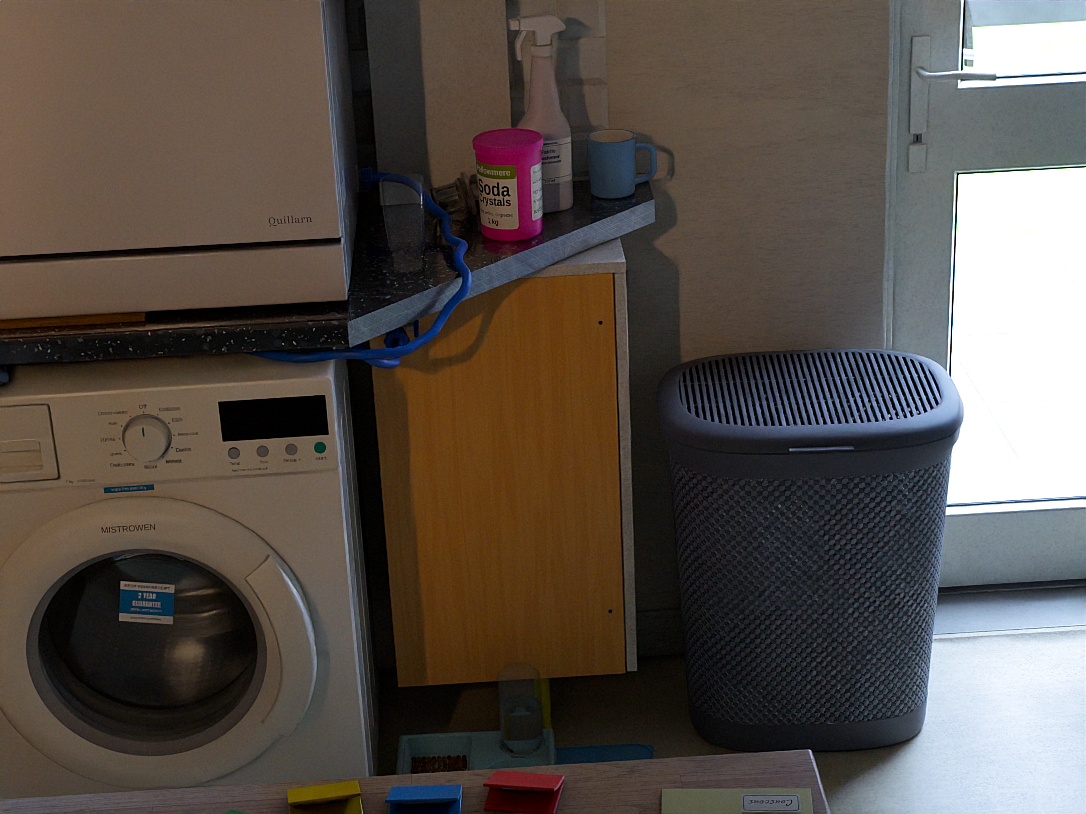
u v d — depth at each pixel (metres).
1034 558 3.912
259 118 2.787
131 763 3.025
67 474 2.877
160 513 2.872
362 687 3.117
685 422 3.240
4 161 2.794
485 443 3.263
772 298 3.510
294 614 2.913
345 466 3.030
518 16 3.290
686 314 3.514
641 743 3.500
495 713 3.607
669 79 3.350
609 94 3.355
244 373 2.866
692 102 3.367
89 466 2.874
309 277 2.882
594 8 3.290
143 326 2.868
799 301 3.514
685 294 3.499
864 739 3.434
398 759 3.388
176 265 2.867
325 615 2.995
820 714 3.410
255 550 2.907
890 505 3.244
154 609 3.025
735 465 3.208
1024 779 3.354
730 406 3.284
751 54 3.339
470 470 3.281
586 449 3.275
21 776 3.071
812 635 3.343
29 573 2.887
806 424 3.206
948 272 3.675
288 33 2.743
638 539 3.681
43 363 2.932
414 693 3.679
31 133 2.781
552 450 3.273
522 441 3.265
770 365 3.429
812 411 3.533
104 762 3.018
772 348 3.546
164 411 2.848
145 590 3.011
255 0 2.723
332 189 2.831
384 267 3.049
